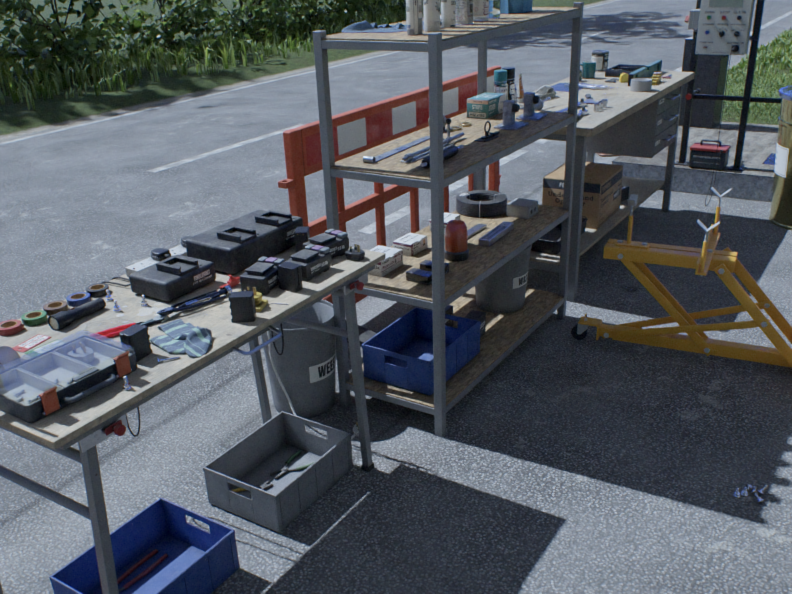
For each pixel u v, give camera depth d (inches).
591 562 93.02
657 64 193.82
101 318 84.16
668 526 98.09
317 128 133.11
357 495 106.23
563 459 111.59
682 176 221.64
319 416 124.57
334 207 113.13
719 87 258.77
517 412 123.18
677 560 92.72
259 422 123.72
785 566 91.12
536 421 120.65
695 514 99.89
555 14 122.04
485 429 119.27
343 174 109.68
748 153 232.12
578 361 137.12
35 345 78.75
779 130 189.56
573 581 90.40
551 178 175.26
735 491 103.64
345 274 92.52
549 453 113.03
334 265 95.29
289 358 119.11
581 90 177.98
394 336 130.17
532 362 137.49
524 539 97.07
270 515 99.23
